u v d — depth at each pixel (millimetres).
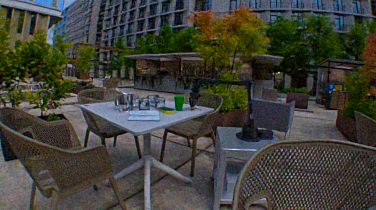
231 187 1045
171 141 2356
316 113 5142
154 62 12765
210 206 1068
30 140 372
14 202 600
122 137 2293
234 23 2680
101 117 832
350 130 2259
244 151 937
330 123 3652
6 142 985
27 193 741
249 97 1127
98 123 1528
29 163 393
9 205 553
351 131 2198
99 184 1146
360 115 926
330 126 3350
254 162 430
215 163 1421
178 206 1049
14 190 698
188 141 2150
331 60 6707
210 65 11008
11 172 860
